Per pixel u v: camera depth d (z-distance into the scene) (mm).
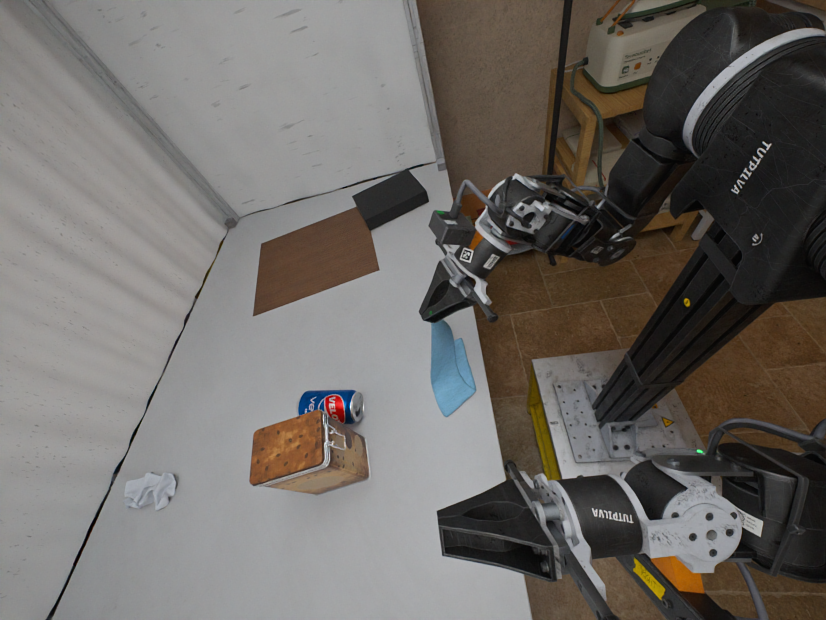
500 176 1723
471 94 1393
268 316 847
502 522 245
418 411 589
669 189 397
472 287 411
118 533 615
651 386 521
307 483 474
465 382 591
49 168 680
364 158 1039
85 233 725
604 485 253
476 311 1617
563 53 1058
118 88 825
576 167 1220
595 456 738
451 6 1156
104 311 734
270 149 1003
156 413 762
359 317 758
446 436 551
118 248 793
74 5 719
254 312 867
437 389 593
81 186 736
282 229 1071
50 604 567
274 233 1070
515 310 1559
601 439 754
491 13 1174
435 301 469
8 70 642
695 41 295
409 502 509
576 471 740
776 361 1149
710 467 251
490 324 1553
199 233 1045
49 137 692
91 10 725
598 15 1184
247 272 986
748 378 1143
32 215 643
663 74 331
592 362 868
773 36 254
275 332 806
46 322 629
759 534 244
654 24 958
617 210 443
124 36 762
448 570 448
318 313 802
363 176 1095
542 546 218
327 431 434
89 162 758
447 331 536
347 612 452
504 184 368
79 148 743
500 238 413
